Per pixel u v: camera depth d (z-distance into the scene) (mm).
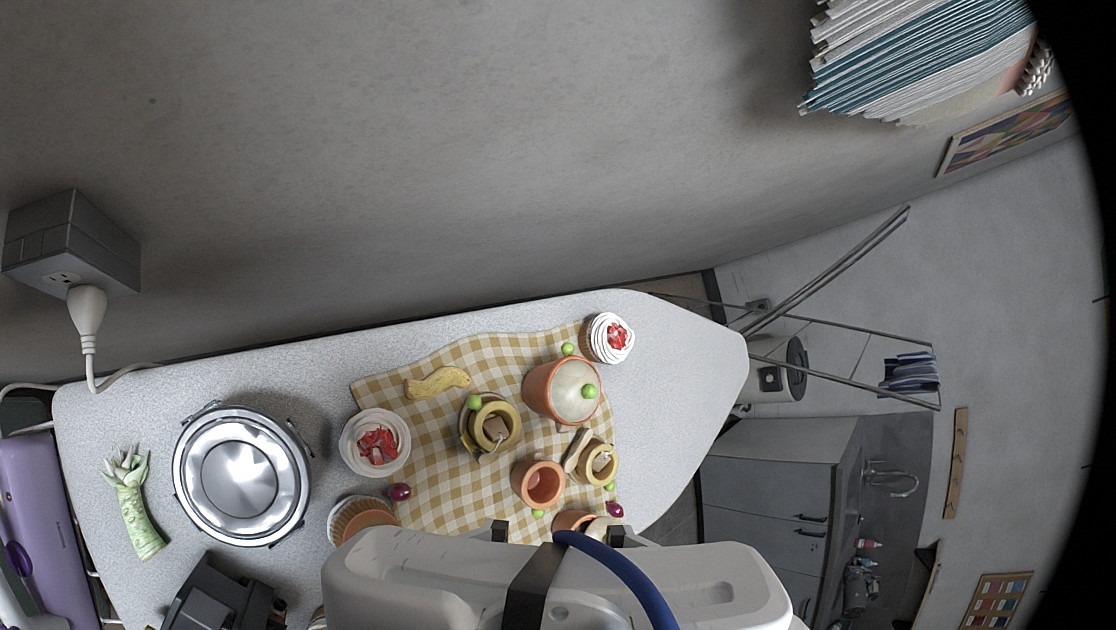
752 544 1259
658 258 1069
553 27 152
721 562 113
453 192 341
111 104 104
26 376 490
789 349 1267
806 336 1423
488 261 656
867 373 1100
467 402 348
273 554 276
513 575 126
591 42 165
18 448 148
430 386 357
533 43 163
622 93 219
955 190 549
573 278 1112
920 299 813
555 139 275
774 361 719
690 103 235
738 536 1343
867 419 1087
